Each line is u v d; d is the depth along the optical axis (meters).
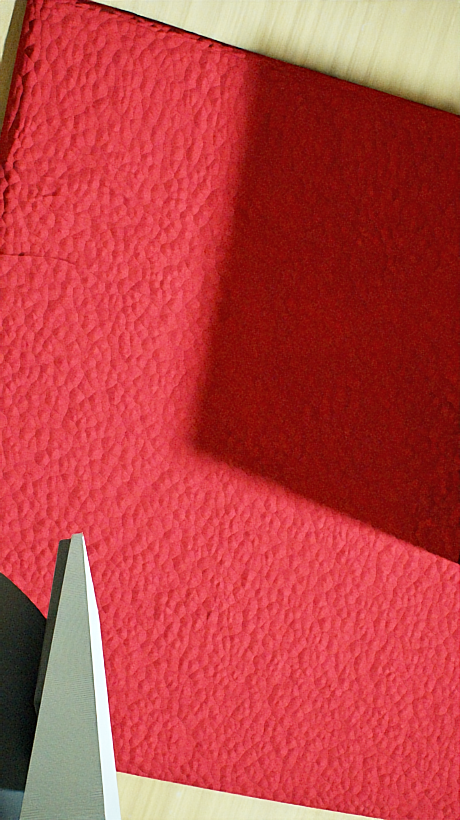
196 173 0.343
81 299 0.343
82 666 0.171
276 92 0.343
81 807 0.148
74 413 0.347
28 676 0.181
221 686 0.365
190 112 0.340
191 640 0.363
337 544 0.365
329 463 0.361
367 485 0.363
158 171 0.341
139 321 0.346
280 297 0.351
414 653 0.373
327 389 0.357
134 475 0.353
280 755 0.371
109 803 0.157
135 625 0.360
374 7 0.345
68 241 0.340
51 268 0.340
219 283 0.348
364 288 0.354
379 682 0.373
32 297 0.341
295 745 0.371
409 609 0.371
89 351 0.345
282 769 0.372
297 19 0.343
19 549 0.351
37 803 0.150
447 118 0.351
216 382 0.353
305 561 0.364
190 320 0.349
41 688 0.172
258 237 0.348
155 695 0.363
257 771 0.371
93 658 0.174
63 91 0.334
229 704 0.366
